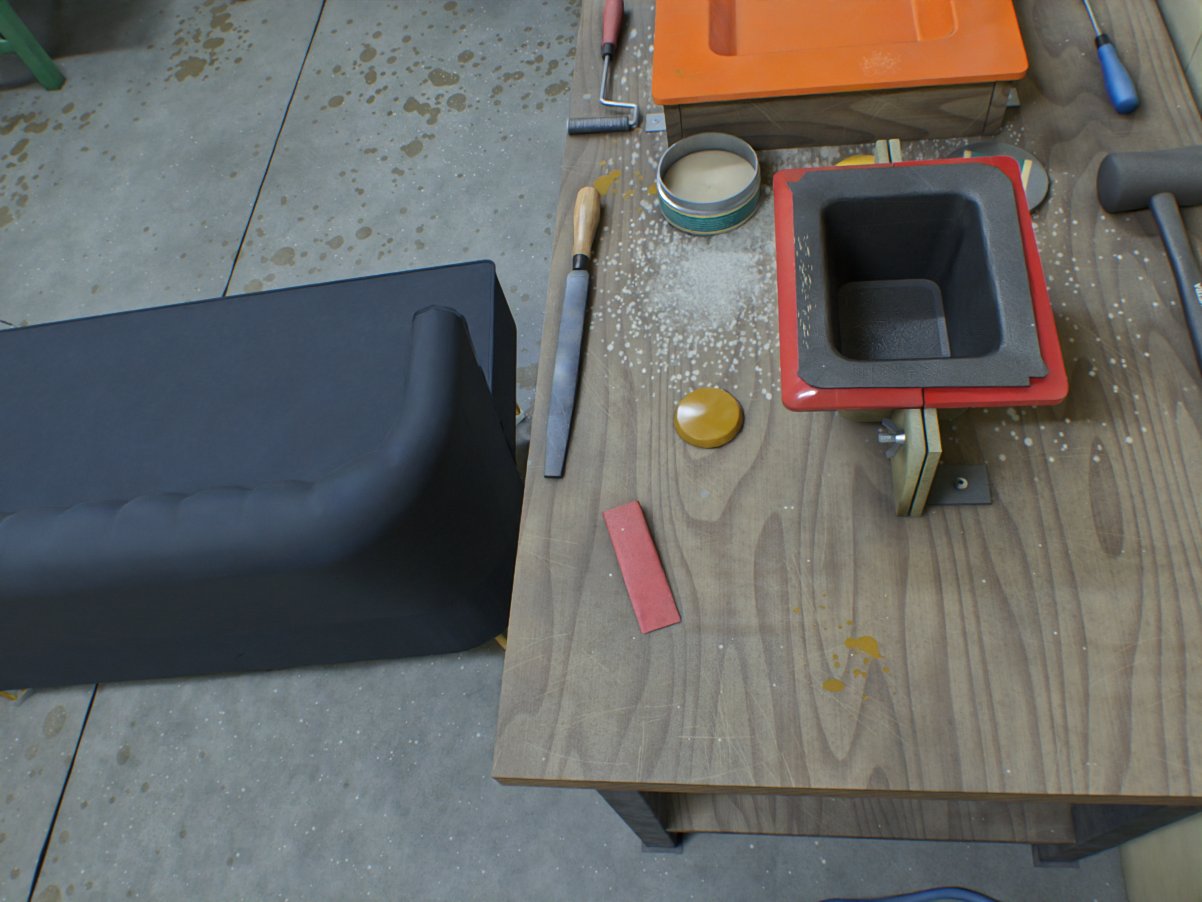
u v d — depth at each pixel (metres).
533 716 0.796
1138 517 0.802
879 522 0.836
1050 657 0.755
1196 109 1.021
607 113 1.158
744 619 0.811
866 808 1.272
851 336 0.899
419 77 2.529
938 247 0.884
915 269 0.909
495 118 2.396
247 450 1.421
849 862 1.422
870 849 1.426
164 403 1.492
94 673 1.417
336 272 2.208
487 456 1.134
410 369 1.005
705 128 1.062
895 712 0.753
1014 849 1.395
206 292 2.243
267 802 1.603
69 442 1.483
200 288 2.253
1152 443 0.833
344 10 2.744
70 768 1.690
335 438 1.409
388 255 2.210
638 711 0.785
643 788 0.777
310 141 2.464
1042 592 0.783
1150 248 0.938
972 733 0.736
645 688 0.794
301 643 1.333
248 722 1.681
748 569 0.833
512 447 1.533
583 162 1.121
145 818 1.621
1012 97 1.066
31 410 1.533
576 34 2.519
